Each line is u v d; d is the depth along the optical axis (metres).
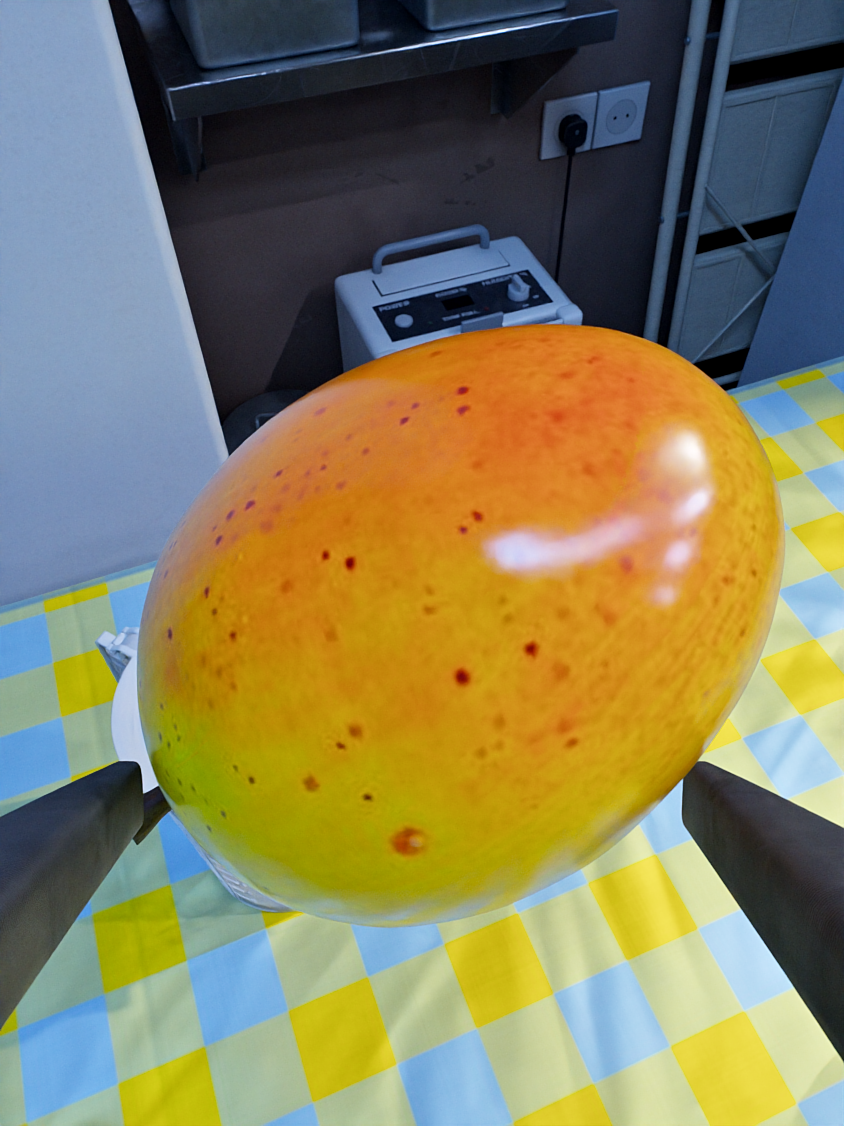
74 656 0.499
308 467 0.114
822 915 0.090
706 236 1.572
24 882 0.096
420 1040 0.378
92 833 0.114
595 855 0.117
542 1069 0.371
